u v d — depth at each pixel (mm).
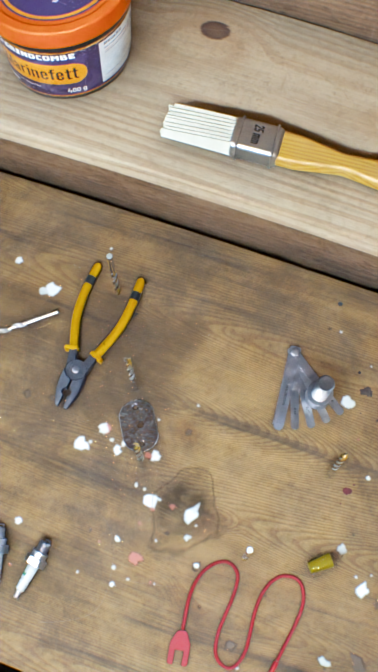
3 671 1673
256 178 582
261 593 889
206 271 1015
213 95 604
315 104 603
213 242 1028
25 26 522
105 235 1030
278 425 949
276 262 1020
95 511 921
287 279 1012
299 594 893
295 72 612
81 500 925
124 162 586
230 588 895
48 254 1021
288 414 959
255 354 982
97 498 926
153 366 976
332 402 962
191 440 948
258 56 617
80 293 993
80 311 987
